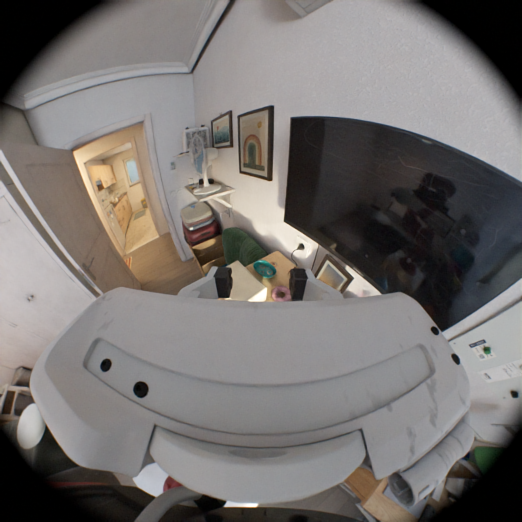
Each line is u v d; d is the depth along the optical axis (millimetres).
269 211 804
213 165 1110
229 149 805
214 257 1612
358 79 125
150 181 1879
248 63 264
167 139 966
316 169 366
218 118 668
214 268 106
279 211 737
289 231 746
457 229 110
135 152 1347
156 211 2308
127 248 2412
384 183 227
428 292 206
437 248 165
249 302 64
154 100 566
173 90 590
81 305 710
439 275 171
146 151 1477
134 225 3181
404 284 271
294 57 163
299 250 733
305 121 285
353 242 384
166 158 1109
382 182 230
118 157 2456
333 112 255
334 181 342
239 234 1031
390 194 227
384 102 129
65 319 566
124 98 372
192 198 1637
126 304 52
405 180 178
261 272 747
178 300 61
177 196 1491
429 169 118
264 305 62
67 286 546
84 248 600
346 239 401
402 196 203
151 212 2234
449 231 128
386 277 321
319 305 61
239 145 678
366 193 281
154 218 2347
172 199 1471
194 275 1925
